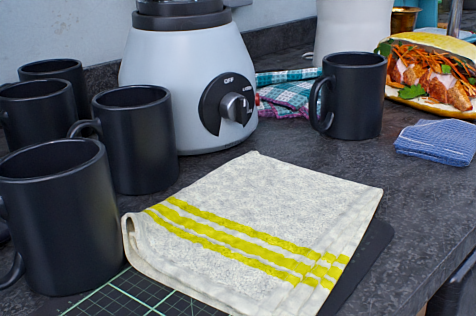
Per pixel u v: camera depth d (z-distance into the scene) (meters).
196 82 0.529
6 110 0.498
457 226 0.421
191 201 0.442
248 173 0.491
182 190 0.458
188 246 0.380
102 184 0.344
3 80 0.692
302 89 0.709
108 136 0.468
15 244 0.344
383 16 0.815
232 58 0.552
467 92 0.645
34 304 0.349
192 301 0.341
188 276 0.346
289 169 0.496
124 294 0.351
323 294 0.336
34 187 0.312
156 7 0.530
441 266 0.378
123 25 0.807
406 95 0.700
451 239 0.403
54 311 0.337
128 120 0.455
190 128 0.546
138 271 0.375
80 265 0.342
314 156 0.565
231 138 0.571
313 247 0.372
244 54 0.576
